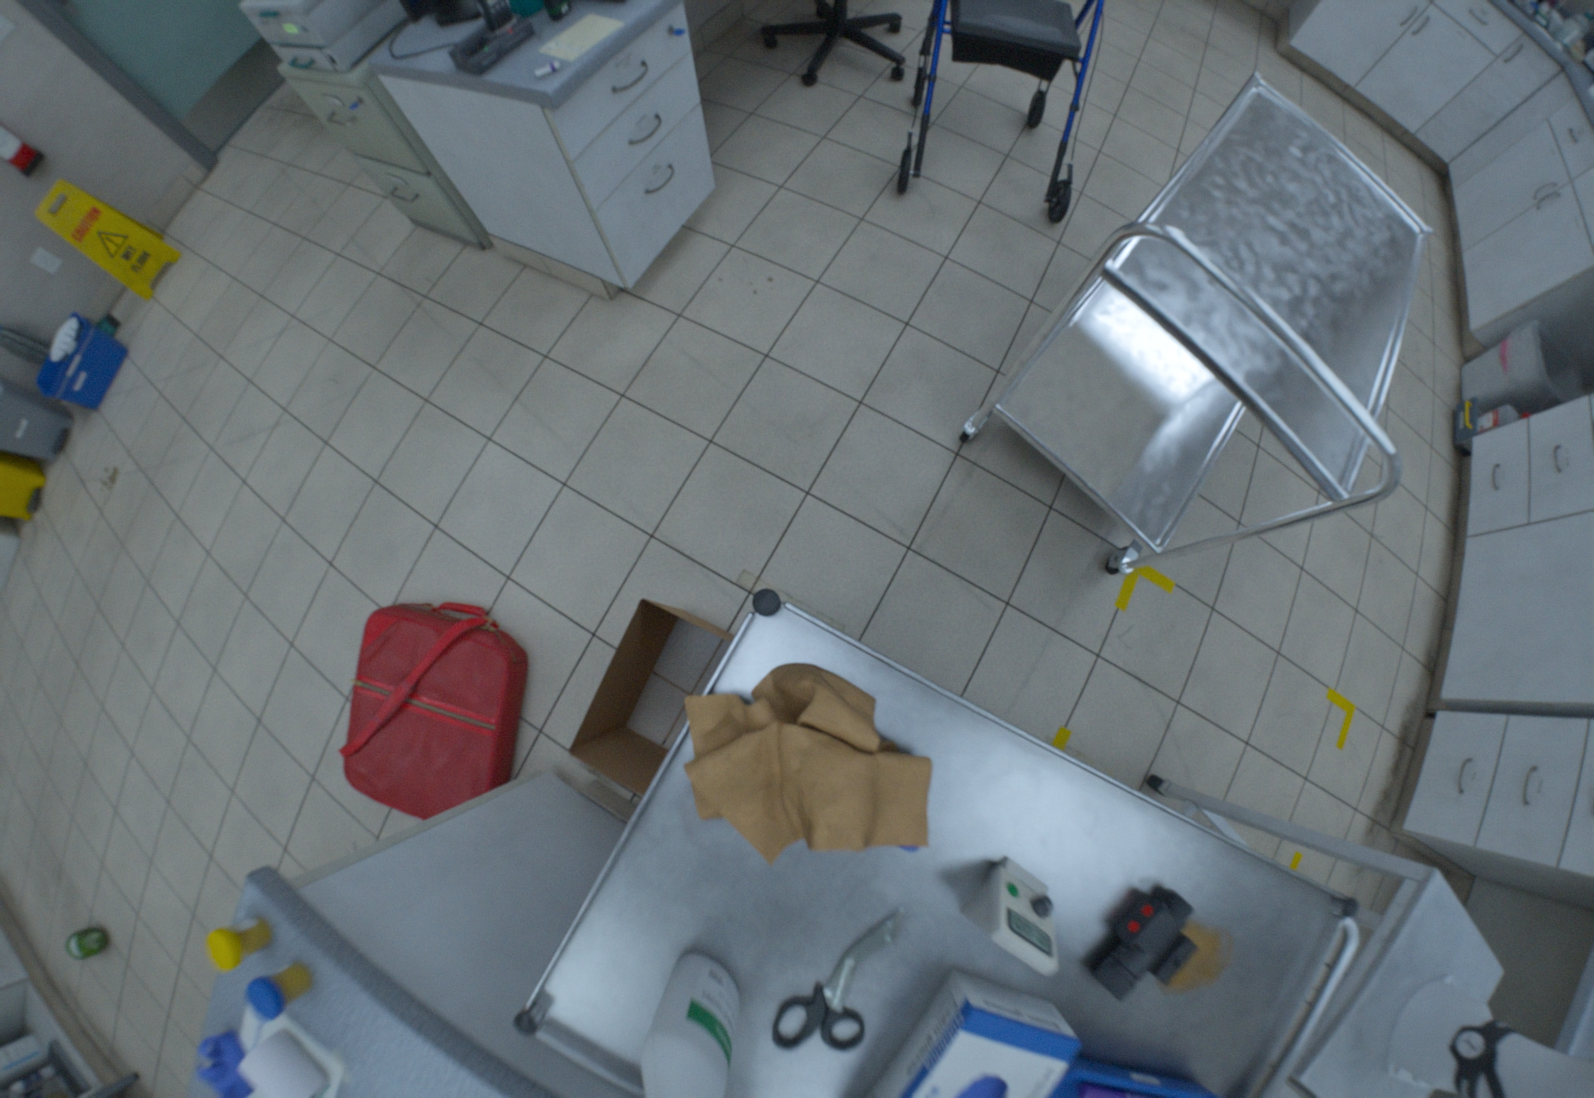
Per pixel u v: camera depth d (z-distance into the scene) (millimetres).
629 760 1079
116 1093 872
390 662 1212
